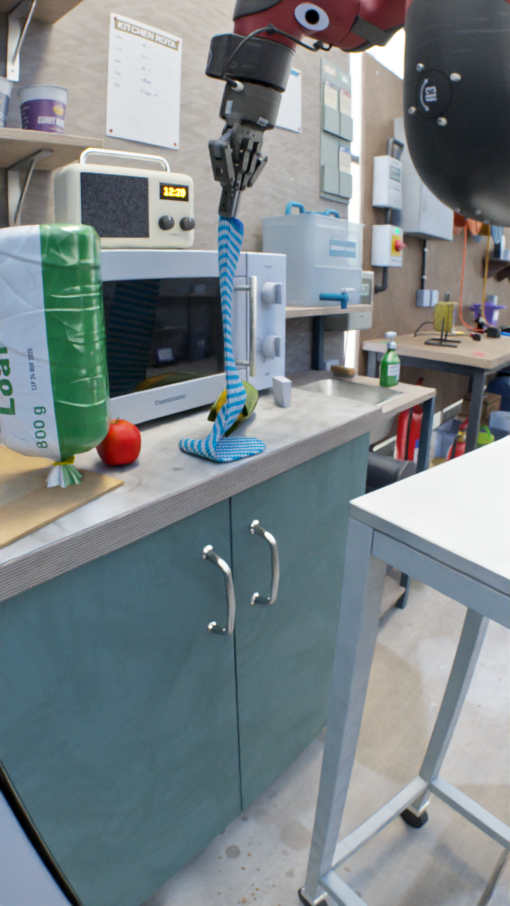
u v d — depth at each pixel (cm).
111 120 93.3
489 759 111.5
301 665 94.1
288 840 94.1
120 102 93.3
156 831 69.7
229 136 53.9
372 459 185.7
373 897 80.4
